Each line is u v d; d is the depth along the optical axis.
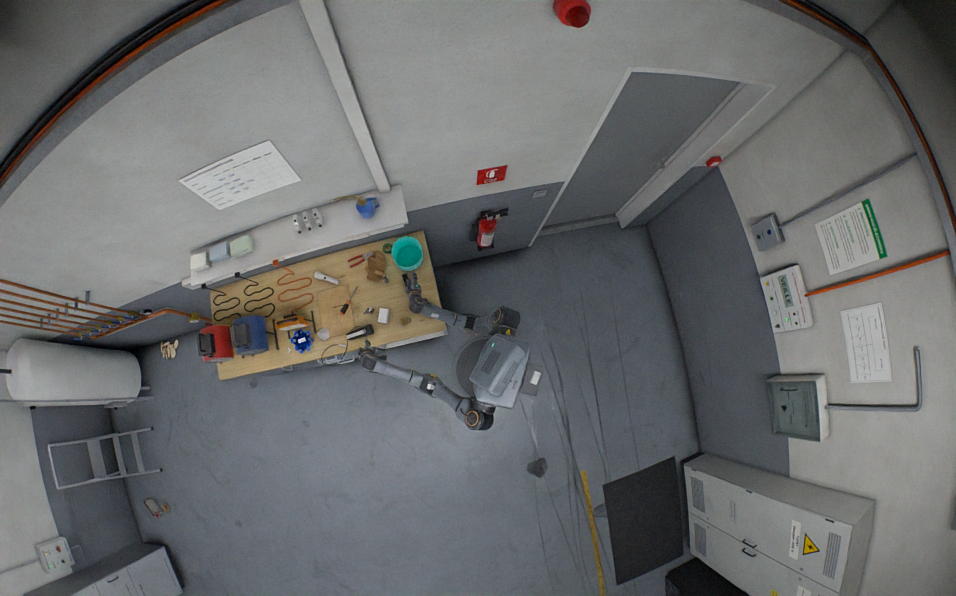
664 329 3.005
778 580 1.314
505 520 2.738
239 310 2.104
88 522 1.894
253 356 2.058
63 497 1.700
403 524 2.726
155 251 1.382
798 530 1.247
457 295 3.043
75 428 2.191
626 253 3.116
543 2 0.722
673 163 2.124
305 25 0.645
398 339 2.083
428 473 2.805
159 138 0.776
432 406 2.896
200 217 1.290
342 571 2.632
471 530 2.722
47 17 0.205
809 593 0.994
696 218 2.394
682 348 2.972
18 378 1.201
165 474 2.723
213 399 2.872
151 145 0.783
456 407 1.523
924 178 0.518
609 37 0.867
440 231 2.288
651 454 2.822
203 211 1.259
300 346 2.003
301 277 2.140
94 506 2.074
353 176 1.412
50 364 1.532
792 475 1.605
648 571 2.616
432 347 2.973
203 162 0.982
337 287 2.126
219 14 0.413
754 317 1.967
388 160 1.369
